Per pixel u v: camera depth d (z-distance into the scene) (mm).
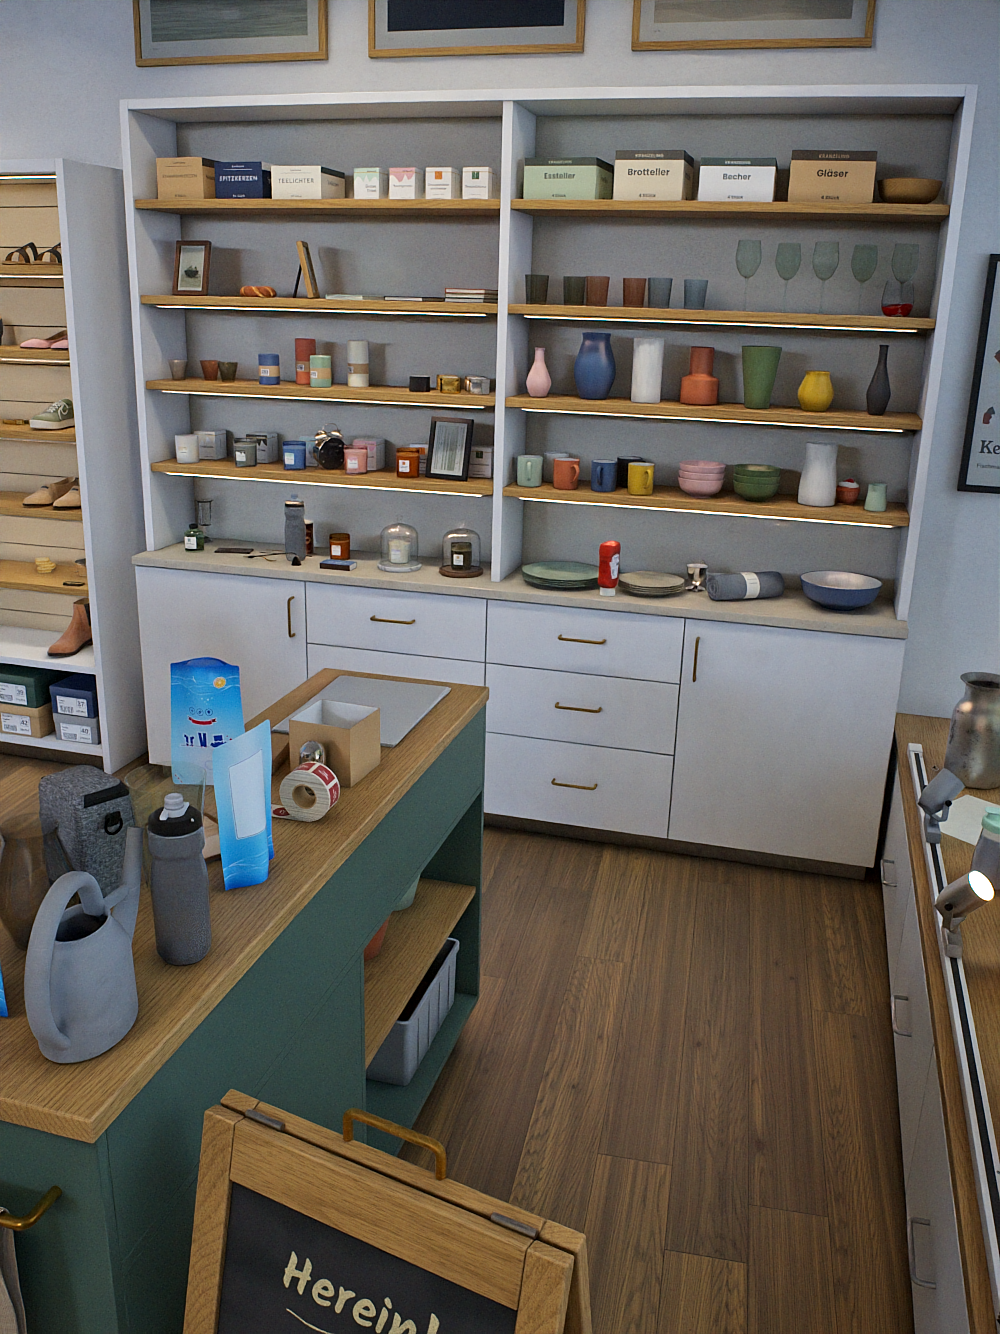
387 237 3771
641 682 3589
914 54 3220
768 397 3402
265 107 3502
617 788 3717
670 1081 2669
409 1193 1190
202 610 3943
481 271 3721
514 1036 2819
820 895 3541
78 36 3864
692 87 3131
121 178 3926
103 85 3891
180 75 3809
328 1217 1227
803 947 3249
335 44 3644
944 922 2291
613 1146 2455
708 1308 2054
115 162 3961
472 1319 1161
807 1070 2719
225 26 3699
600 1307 2051
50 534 4457
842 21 3226
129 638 4298
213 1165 1297
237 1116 1296
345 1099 1965
